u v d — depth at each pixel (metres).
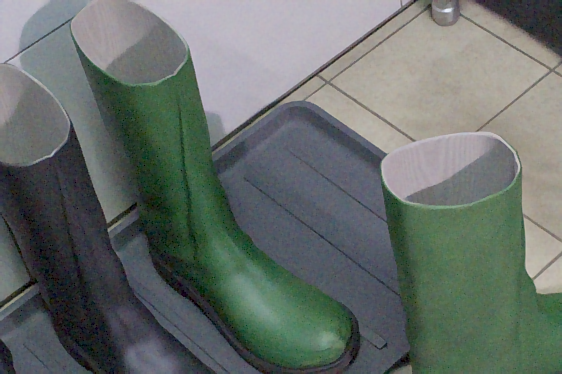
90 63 1.355
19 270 1.625
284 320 1.516
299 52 1.786
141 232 1.678
